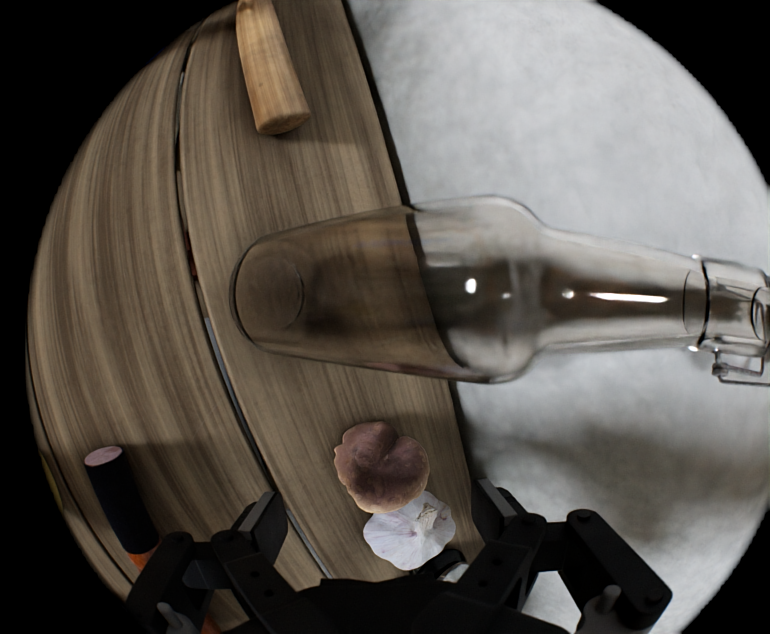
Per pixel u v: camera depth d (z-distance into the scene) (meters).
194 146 0.131
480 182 0.174
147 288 0.127
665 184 0.095
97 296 0.108
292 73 0.135
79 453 0.096
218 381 0.153
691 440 0.117
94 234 0.101
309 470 0.184
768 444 0.071
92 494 0.098
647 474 0.143
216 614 0.137
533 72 0.116
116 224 0.110
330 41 0.168
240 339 0.159
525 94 0.126
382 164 0.204
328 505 0.191
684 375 0.116
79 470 0.094
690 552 0.116
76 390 0.099
